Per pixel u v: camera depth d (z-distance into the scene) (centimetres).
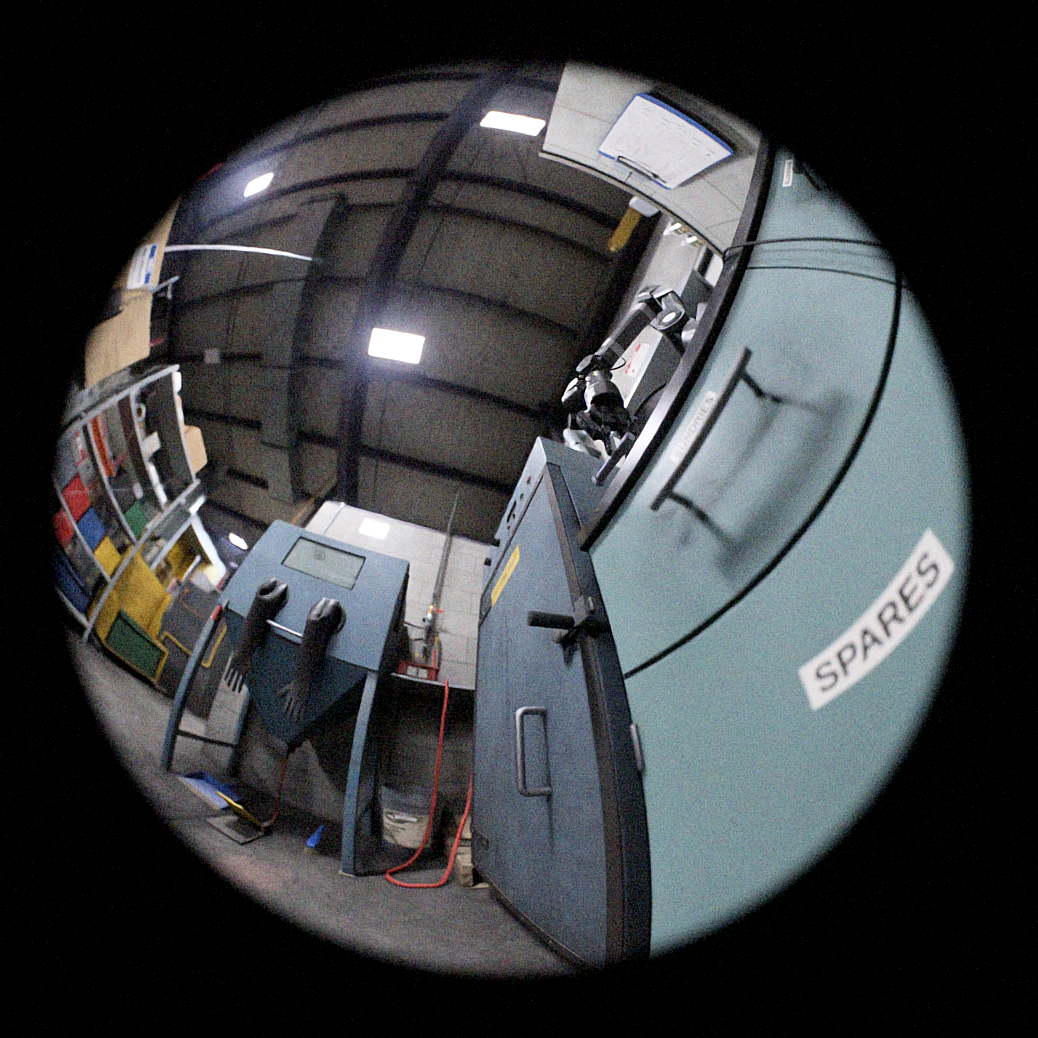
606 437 41.2
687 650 17.0
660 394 45.5
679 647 19.6
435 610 173.1
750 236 8.3
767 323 11.5
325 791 60.3
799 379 9.7
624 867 8.0
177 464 85.7
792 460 11.2
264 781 43.7
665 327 29.0
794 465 11.0
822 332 6.2
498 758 46.8
